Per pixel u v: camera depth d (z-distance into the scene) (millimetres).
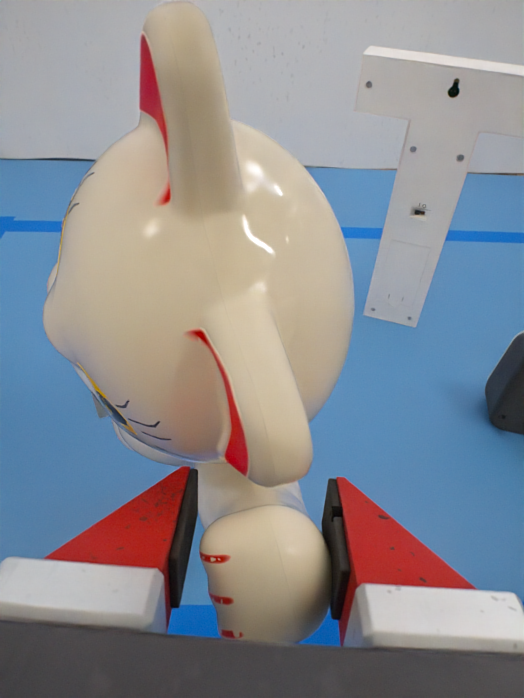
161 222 92
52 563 87
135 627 78
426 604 84
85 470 340
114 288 95
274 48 643
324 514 124
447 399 403
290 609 100
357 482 342
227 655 67
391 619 81
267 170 99
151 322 93
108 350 100
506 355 360
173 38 72
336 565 103
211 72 75
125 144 104
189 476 120
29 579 84
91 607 80
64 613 79
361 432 374
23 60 642
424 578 93
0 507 316
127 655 66
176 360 95
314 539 106
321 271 101
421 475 348
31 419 370
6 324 449
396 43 635
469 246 588
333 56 646
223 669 65
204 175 85
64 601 80
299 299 97
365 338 455
